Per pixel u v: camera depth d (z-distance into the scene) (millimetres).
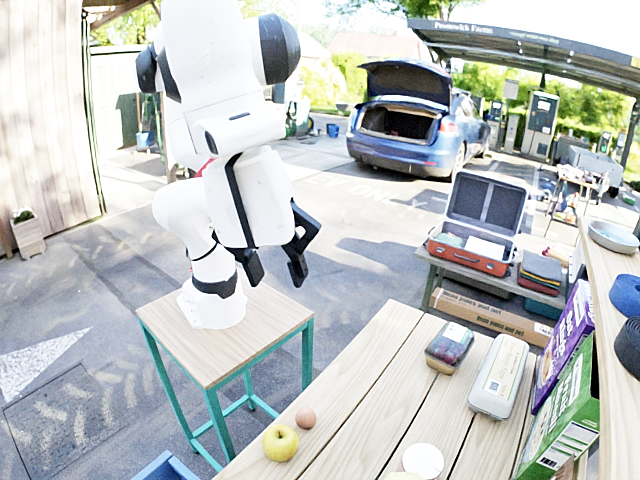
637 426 184
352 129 5601
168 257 2671
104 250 2667
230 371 727
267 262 2734
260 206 355
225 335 824
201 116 298
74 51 2364
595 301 363
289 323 891
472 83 18121
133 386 1494
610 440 181
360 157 5103
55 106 2418
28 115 2208
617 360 254
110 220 3225
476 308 2193
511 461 544
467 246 2035
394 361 805
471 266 1942
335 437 605
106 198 3778
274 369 1749
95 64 5158
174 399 1049
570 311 645
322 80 14467
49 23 2021
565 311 685
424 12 16432
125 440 1208
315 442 592
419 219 3771
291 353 1869
